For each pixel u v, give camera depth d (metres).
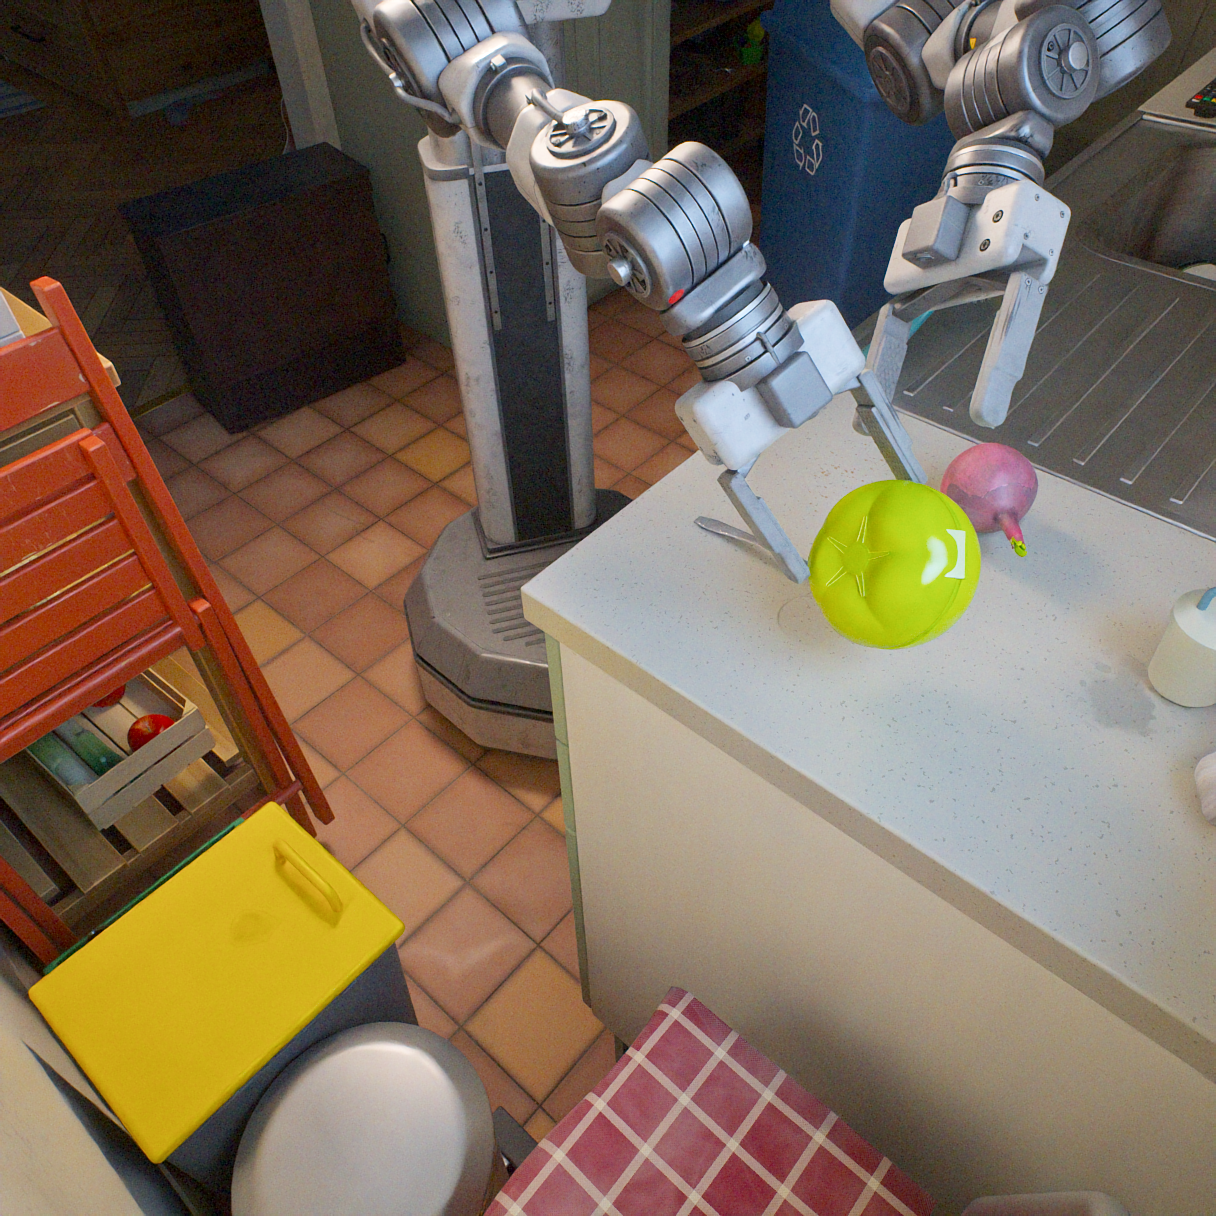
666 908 0.971
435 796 1.719
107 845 1.541
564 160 0.607
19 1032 1.066
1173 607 0.674
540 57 0.710
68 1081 1.112
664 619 0.768
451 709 1.717
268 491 2.292
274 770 1.513
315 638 1.978
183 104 3.844
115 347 2.717
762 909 0.830
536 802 1.705
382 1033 1.029
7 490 1.046
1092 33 0.654
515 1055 1.424
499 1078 1.404
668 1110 0.755
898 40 0.856
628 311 2.800
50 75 3.920
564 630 0.785
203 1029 1.003
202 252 2.140
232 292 2.229
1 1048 0.912
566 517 1.751
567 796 0.988
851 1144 0.737
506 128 0.686
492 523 1.724
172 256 2.105
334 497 2.274
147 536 1.165
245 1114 1.020
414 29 0.718
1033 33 0.635
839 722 0.697
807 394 0.603
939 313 1.070
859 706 0.706
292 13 2.285
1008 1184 0.811
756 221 3.140
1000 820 0.642
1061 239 0.634
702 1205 0.714
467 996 1.483
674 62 3.050
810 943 0.806
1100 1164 0.700
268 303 2.297
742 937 0.889
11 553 1.080
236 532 2.198
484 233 1.349
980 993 0.679
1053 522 0.833
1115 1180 0.699
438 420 2.469
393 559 2.130
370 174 2.494
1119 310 1.063
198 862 1.130
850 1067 0.889
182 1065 0.980
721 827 0.797
